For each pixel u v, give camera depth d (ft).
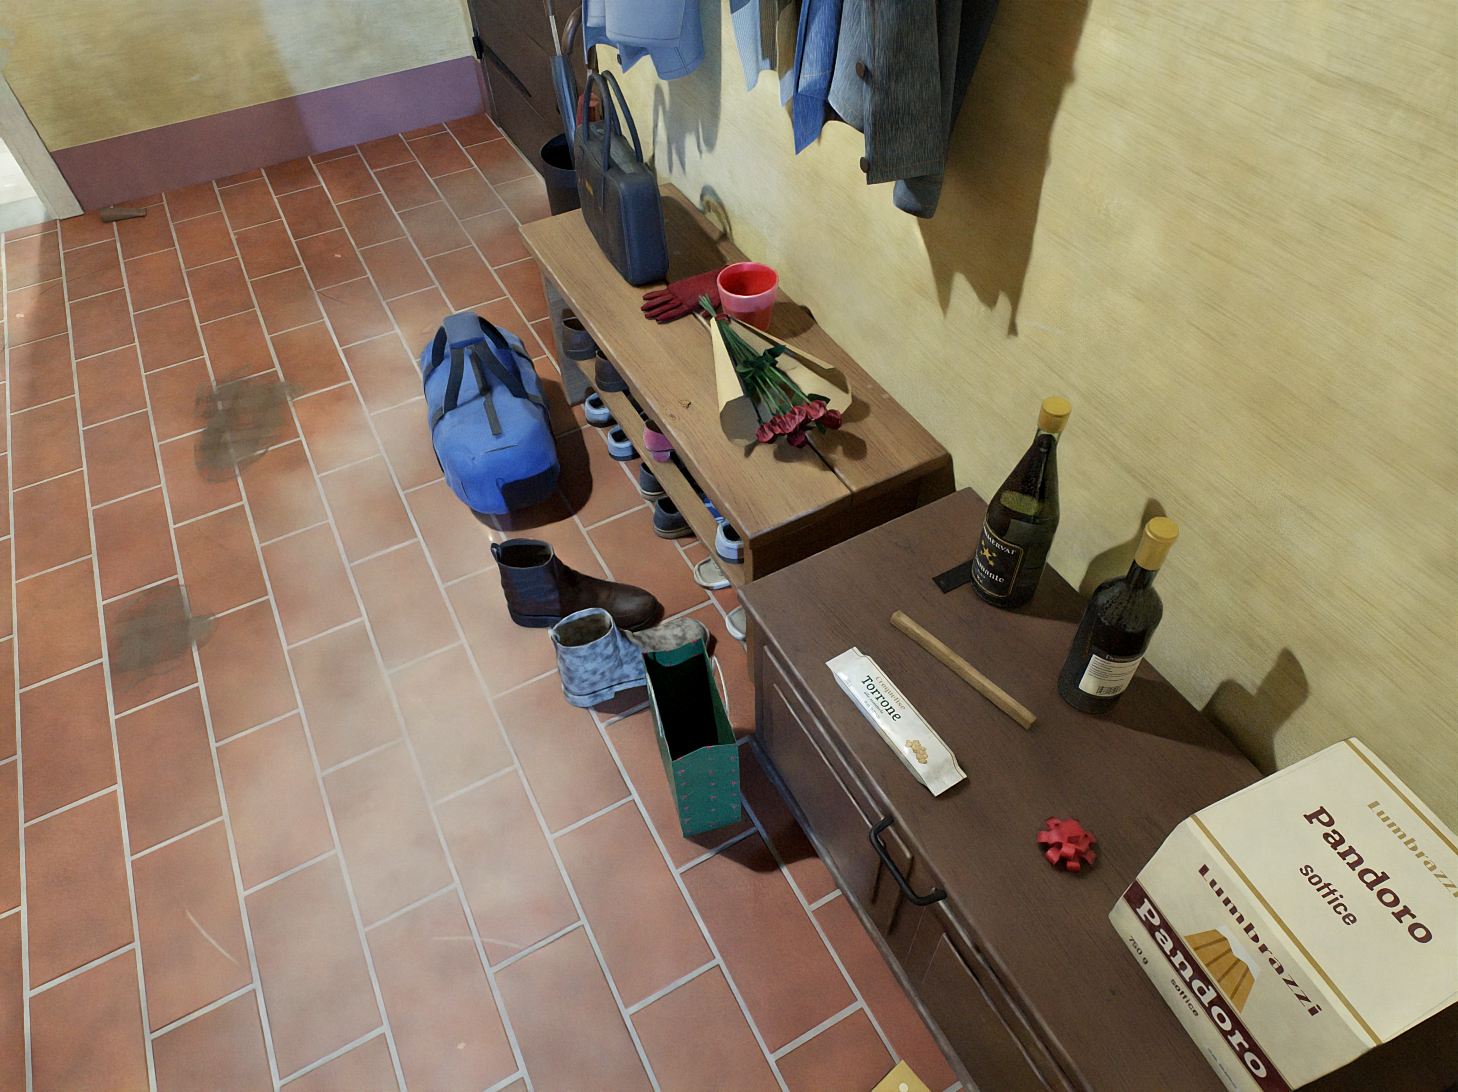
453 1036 4.417
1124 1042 2.935
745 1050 4.340
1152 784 3.504
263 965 4.657
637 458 6.995
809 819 4.840
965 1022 3.713
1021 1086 3.425
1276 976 2.443
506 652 5.865
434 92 10.556
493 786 5.262
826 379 4.948
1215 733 3.636
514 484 6.235
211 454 7.165
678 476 5.909
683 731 5.453
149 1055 4.407
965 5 3.408
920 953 3.954
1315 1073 2.427
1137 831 3.385
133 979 4.632
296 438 7.267
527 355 6.795
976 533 4.355
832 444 4.831
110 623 6.112
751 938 4.672
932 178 3.643
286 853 5.039
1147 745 3.611
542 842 5.036
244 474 7.009
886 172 3.539
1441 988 2.304
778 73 4.468
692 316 5.607
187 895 4.903
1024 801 3.474
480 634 5.964
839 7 3.321
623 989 4.532
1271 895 2.465
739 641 5.874
